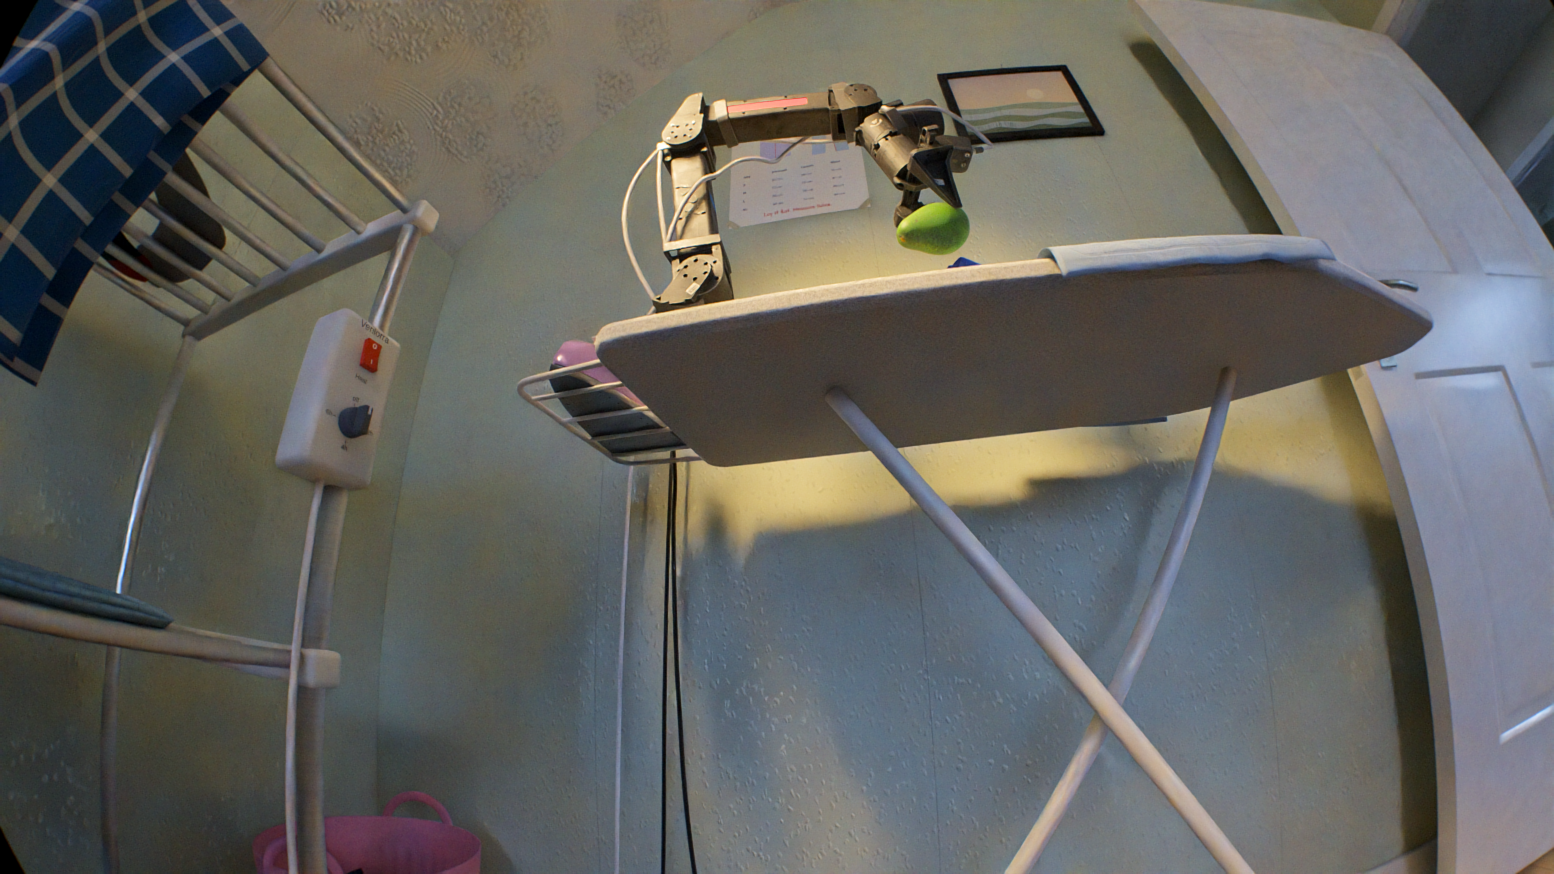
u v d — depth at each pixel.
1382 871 0.469
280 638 0.736
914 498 0.564
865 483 0.889
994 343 0.543
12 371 0.147
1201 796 0.617
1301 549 0.700
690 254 0.678
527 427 1.063
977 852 0.663
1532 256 0.631
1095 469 0.821
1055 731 0.703
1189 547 0.747
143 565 0.513
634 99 1.402
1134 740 0.433
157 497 0.551
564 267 1.203
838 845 0.704
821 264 1.057
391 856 0.726
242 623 0.668
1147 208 0.966
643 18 1.236
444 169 1.158
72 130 0.150
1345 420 0.744
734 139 0.768
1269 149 0.814
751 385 0.607
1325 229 0.736
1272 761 0.605
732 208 1.156
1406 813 0.500
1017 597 0.503
